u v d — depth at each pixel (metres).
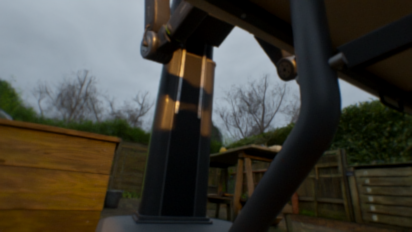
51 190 1.043
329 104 0.122
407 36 0.119
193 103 0.762
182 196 0.647
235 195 1.926
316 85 0.128
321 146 0.125
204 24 0.744
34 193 1.010
